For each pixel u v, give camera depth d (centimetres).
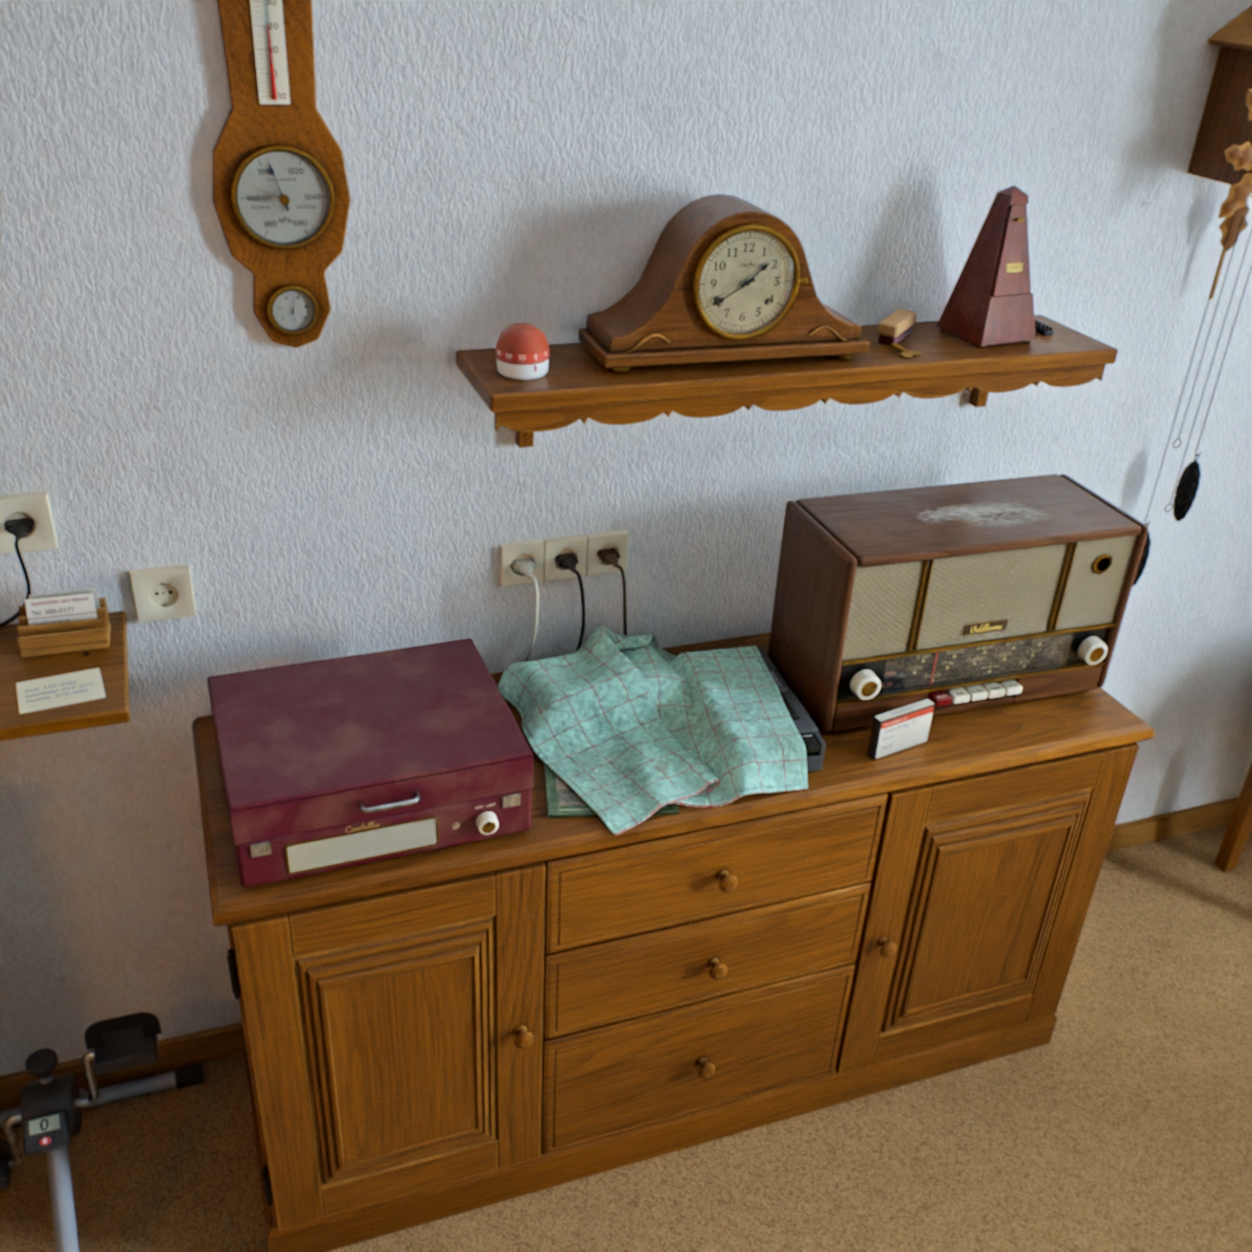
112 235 152.0
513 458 185.6
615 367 167.8
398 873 159.0
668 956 183.9
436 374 175.0
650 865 173.2
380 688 170.5
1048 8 179.8
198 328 160.9
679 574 206.6
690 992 189.7
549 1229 196.6
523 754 158.8
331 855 155.3
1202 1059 233.0
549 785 175.2
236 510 174.7
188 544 174.7
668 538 202.3
